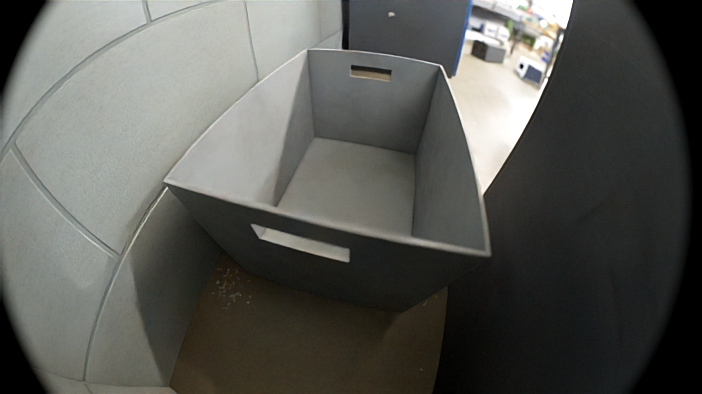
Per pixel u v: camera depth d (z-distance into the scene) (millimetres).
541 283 163
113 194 195
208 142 278
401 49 1003
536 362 117
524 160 244
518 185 255
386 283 269
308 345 374
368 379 329
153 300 276
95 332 134
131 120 202
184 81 277
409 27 888
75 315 106
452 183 293
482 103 1014
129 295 222
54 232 95
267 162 473
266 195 501
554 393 69
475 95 1073
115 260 200
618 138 73
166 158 289
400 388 312
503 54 1753
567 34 112
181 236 353
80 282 129
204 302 412
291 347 369
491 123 882
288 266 318
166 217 310
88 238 153
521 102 1129
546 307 141
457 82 1175
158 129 257
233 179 362
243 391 298
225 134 312
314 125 714
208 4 243
